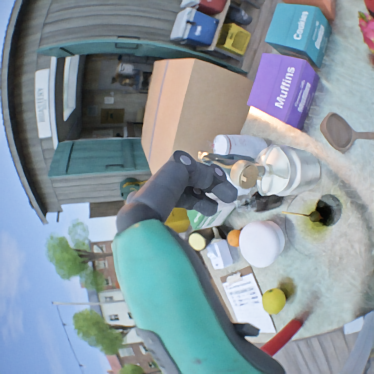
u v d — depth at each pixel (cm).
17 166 122.7
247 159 29.7
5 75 47.0
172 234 6.8
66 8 44.0
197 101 75.9
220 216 56.6
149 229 6.6
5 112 74.3
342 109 18.7
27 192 152.8
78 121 359.8
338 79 16.7
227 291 59.2
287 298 32.6
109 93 381.7
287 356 71.6
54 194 206.4
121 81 330.4
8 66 46.8
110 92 382.6
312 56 17.3
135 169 174.7
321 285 23.6
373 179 14.3
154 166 126.9
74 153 159.6
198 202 15.1
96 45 79.5
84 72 302.6
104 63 310.6
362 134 15.4
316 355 40.8
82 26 75.6
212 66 64.2
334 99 19.8
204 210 15.2
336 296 18.3
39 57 73.5
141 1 76.9
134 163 179.6
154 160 126.0
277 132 37.2
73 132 318.1
